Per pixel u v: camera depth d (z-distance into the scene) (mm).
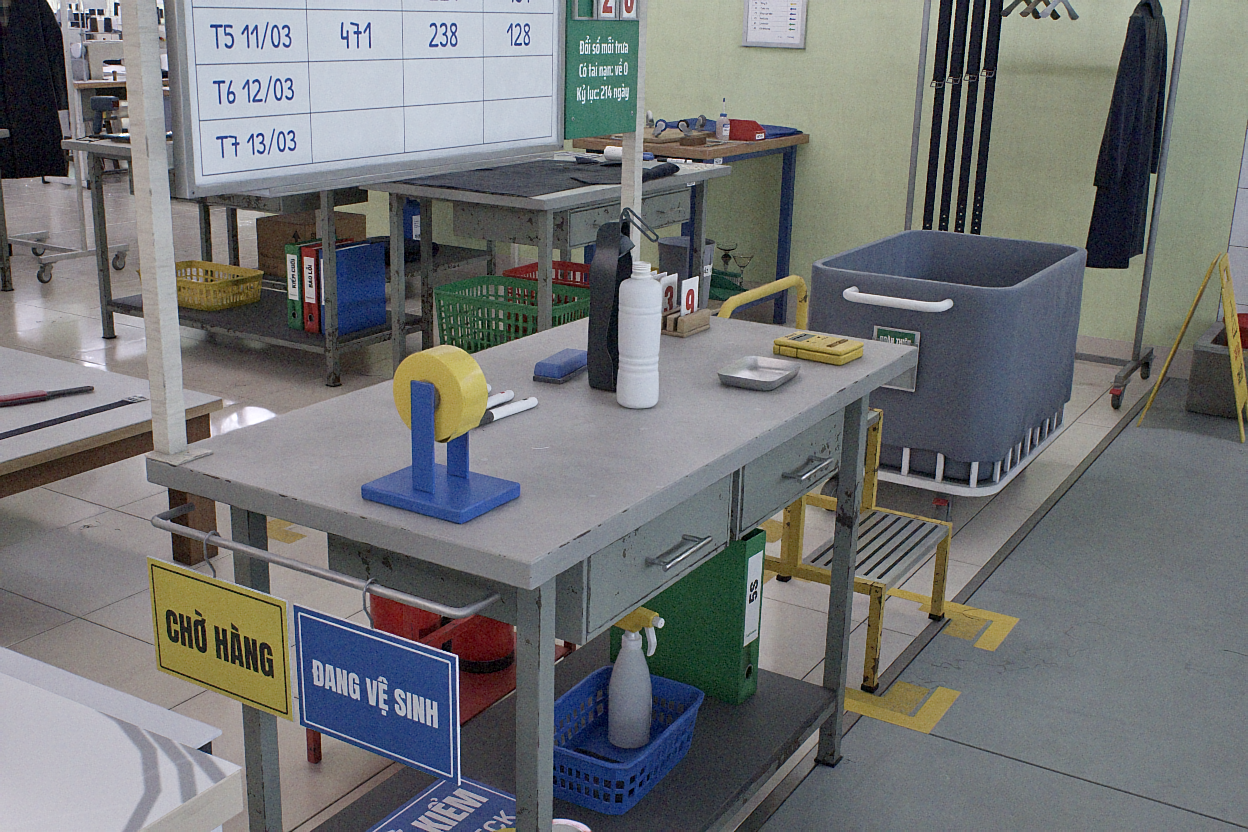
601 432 1893
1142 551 3677
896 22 5734
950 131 5376
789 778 2543
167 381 1715
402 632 2455
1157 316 5465
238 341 5647
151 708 956
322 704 1608
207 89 1674
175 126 1652
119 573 3360
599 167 4949
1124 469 4344
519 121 2235
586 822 2109
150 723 936
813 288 3769
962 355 3560
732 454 1834
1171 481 4243
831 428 2281
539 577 1466
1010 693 2885
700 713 2444
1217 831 2413
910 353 2399
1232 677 2983
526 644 1598
